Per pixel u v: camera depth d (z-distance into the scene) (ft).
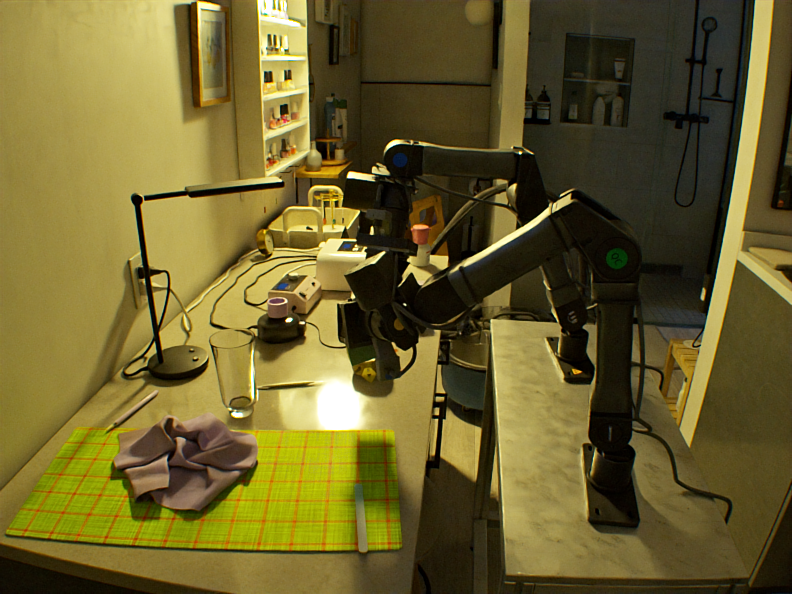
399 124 12.645
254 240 6.539
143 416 3.385
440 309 2.701
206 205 5.197
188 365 3.853
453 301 2.668
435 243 7.126
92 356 3.566
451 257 13.724
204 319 4.672
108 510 2.621
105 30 3.349
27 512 2.550
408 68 12.170
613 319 2.470
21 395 2.881
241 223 6.103
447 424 7.662
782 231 5.344
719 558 2.379
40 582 2.471
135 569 2.312
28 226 2.875
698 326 10.466
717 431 5.722
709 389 6.019
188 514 2.638
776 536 4.346
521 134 8.422
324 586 2.297
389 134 12.755
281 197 7.429
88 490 2.740
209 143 5.144
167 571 2.319
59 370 3.223
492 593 5.134
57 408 3.208
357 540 2.532
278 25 6.361
